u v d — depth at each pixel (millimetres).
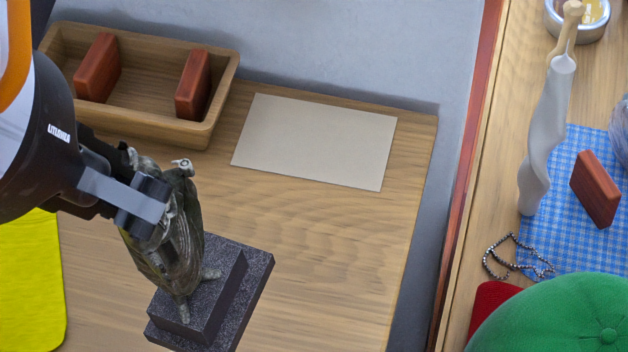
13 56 336
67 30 972
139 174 445
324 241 872
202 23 967
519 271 998
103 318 826
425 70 943
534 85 1146
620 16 1215
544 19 1202
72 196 421
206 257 647
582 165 1018
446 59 926
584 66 1164
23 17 337
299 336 817
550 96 908
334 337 817
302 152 929
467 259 1007
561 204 1045
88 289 843
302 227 881
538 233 1023
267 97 968
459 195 1863
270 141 936
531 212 1026
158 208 434
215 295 634
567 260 1004
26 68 338
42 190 402
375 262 860
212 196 900
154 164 555
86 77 911
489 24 2130
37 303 829
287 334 818
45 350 798
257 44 970
